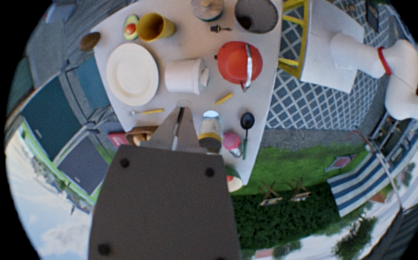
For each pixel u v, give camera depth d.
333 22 0.200
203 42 0.297
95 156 0.720
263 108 0.459
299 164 2.034
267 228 2.233
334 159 2.027
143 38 0.195
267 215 2.500
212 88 0.406
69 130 0.438
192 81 0.288
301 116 1.299
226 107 0.459
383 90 0.742
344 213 1.645
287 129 1.443
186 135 0.118
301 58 0.375
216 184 0.071
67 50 0.420
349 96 1.015
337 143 1.658
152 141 0.099
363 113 1.152
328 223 1.917
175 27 0.250
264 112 0.472
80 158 0.570
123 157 0.063
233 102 0.444
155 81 0.357
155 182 0.060
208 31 0.273
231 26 0.262
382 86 0.708
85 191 0.608
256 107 0.457
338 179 2.339
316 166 2.149
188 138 0.116
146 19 0.170
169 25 0.205
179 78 0.284
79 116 1.170
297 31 0.669
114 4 0.358
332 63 0.332
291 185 2.710
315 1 0.163
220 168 0.080
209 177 0.073
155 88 0.374
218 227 0.051
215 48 0.311
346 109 1.159
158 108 0.452
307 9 0.213
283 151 1.748
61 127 0.368
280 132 1.484
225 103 0.447
